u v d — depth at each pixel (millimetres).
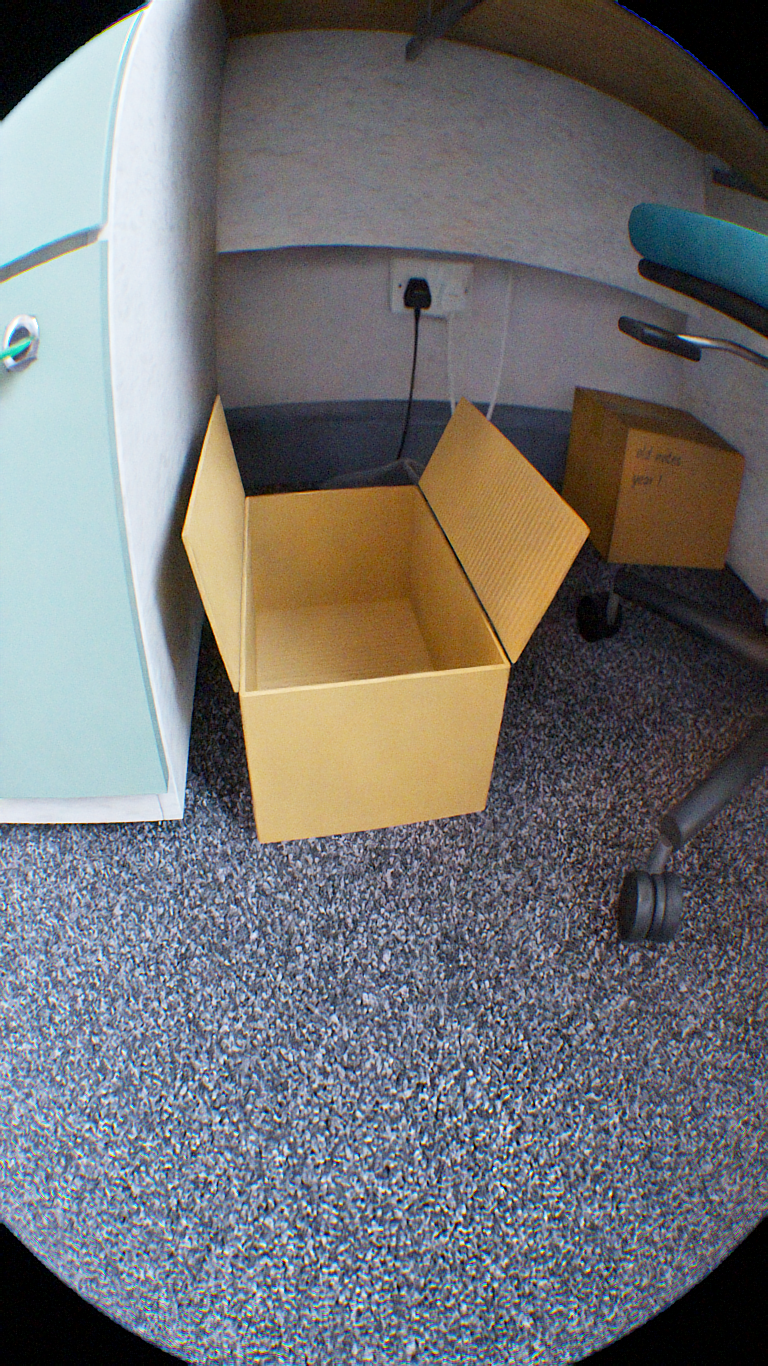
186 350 514
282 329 883
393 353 941
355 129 642
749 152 346
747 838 479
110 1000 354
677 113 397
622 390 1037
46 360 241
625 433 762
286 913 430
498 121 654
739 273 282
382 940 420
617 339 979
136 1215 236
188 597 543
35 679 334
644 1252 214
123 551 312
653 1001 373
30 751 361
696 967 386
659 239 378
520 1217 263
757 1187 209
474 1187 281
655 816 506
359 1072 342
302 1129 312
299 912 430
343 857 472
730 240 278
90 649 334
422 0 401
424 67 590
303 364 922
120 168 217
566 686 641
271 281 836
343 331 906
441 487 611
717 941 402
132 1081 312
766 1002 346
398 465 864
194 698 597
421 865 470
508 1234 252
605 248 785
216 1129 303
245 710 404
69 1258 176
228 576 442
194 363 572
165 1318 171
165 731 406
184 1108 307
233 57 525
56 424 261
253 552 665
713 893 436
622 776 543
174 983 377
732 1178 235
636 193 727
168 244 380
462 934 422
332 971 398
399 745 450
